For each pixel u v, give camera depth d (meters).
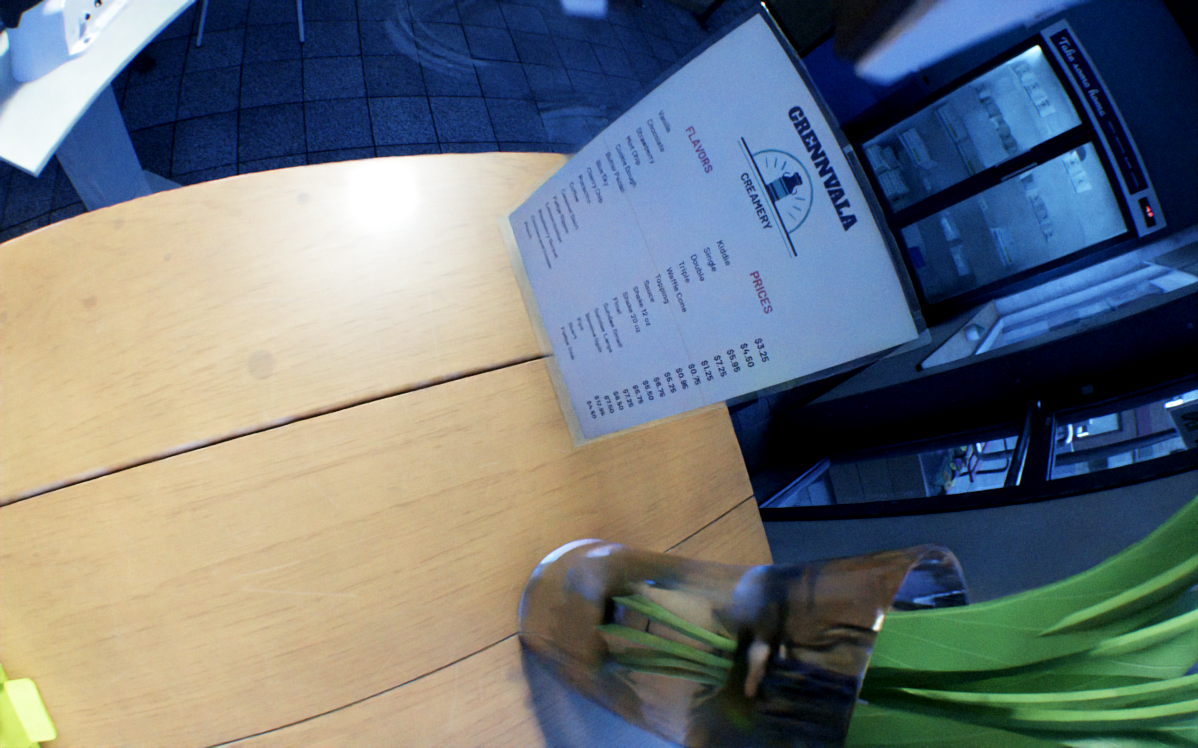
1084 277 2.042
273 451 0.186
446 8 1.444
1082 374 0.831
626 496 0.279
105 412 0.141
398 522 0.209
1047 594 0.064
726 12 2.713
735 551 0.314
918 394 1.283
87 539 0.122
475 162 0.279
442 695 0.195
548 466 0.258
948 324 2.547
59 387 0.127
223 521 0.165
